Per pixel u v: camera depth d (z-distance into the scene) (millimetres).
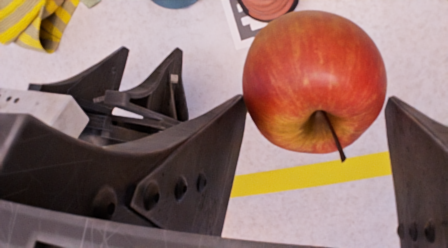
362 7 334
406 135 104
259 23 368
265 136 136
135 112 259
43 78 470
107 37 423
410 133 100
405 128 105
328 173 391
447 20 312
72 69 451
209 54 393
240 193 430
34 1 408
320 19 119
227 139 123
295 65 113
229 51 385
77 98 308
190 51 398
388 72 344
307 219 415
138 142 85
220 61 392
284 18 128
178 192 82
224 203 126
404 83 342
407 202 102
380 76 116
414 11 320
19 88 490
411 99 344
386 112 133
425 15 318
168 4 377
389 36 334
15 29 425
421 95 340
